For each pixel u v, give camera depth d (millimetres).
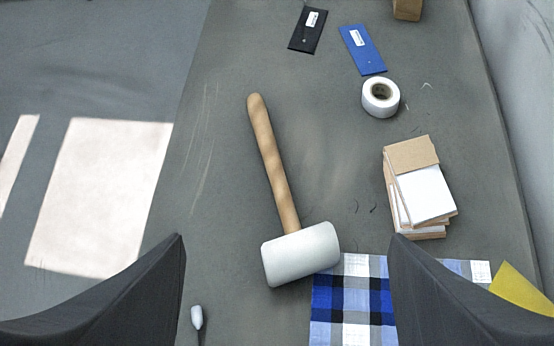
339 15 863
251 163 657
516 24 696
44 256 1618
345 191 628
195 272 559
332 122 702
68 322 78
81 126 2005
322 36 825
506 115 738
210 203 618
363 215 605
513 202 612
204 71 772
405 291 129
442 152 666
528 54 650
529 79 647
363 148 671
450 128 694
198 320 509
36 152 1919
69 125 2010
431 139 681
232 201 620
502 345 72
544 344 58
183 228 596
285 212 566
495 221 595
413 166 595
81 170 1857
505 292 418
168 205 616
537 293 422
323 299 534
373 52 794
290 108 719
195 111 718
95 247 1645
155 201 620
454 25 852
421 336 115
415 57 792
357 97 733
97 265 1602
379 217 603
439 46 812
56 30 2454
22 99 2125
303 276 535
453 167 650
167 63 2241
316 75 763
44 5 2624
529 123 645
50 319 78
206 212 610
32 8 2616
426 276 111
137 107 2066
